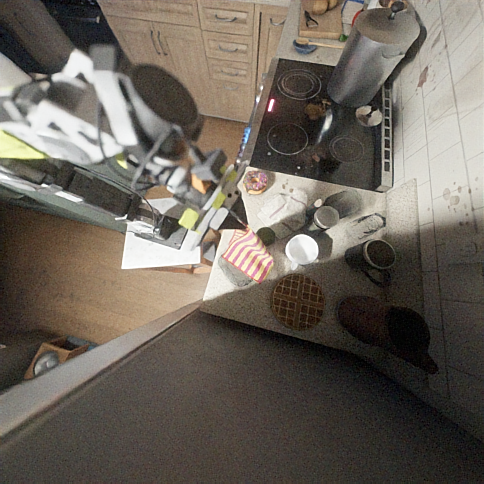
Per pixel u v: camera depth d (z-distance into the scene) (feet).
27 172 0.832
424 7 2.117
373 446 0.631
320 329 1.569
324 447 0.574
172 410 0.567
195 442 0.483
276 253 1.783
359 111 1.751
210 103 5.706
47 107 0.408
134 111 0.466
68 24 4.550
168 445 0.458
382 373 1.419
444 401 1.093
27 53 5.625
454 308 1.130
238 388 0.764
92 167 3.619
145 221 1.470
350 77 2.065
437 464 0.623
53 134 0.493
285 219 1.744
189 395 0.650
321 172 2.050
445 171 1.396
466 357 1.019
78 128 0.462
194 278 4.633
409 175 1.743
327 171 2.053
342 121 2.282
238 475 0.430
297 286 1.565
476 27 1.422
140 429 0.481
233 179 0.876
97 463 0.384
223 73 4.650
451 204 1.295
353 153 2.126
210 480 0.405
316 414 0.724
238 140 6.014
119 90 0.413
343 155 2.119
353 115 2.311
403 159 1.874
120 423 0.483
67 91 0.509
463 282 1.115
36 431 0.414
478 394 0.938
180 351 0.953
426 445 0.706
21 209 5.319
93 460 0.387
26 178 0.847
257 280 1.459
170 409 0.569
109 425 0.470
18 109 0.459
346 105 2.332
